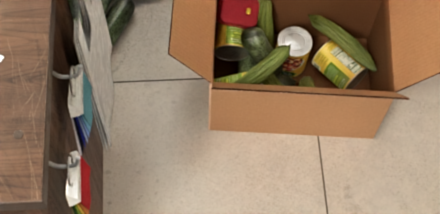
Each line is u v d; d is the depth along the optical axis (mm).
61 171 1074
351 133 1644
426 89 1722
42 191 815
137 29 1782
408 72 1452
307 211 1591
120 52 1755
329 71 1671
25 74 878
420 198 1606
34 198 812
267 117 1593
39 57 888
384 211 1593
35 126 849
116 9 1746
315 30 1753
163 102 1699
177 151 1648
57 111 1063
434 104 1706
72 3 1698
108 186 1610
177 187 1611
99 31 1308
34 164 829
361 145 1659
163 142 1656
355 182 1621
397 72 1477
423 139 1667
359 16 1688
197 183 1616
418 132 1675
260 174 1627
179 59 1401
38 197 812
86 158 1352
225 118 1608
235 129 1657
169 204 1594
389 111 1696
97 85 1267
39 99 864
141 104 1696
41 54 890
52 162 944
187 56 1425
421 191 1613
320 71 1730
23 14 914
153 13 1803
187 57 1424
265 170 1631
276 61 1531
